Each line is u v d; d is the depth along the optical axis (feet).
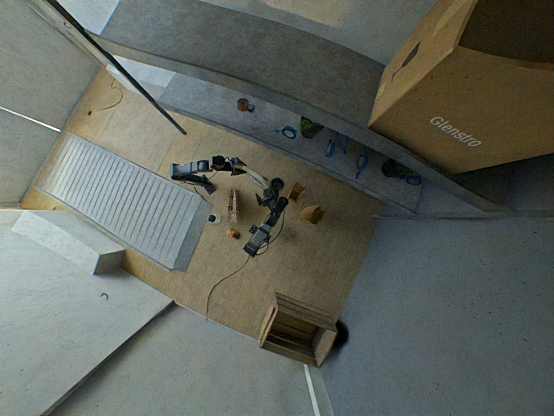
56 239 3.485
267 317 3.823
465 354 1.564
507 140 1.063
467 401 1.479
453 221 2.261
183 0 1.924
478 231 1.872
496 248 1.656
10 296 2.380
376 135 1.584
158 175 4.266
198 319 4.147
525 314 1.379
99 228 4.133
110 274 3.799
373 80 1.806
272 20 1.967
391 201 2.917
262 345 3.246
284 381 3.227
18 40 3.620
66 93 4.406
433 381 1.695
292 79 1.795
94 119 4.674
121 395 1.950
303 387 3.216
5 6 3.473
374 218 4.404
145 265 4.276
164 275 4.257
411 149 1.669
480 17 0.778
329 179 4.495
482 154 1.239
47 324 2.206
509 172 1.711
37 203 4.419
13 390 1.708
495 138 1.081
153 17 1.899
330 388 3.061
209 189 4.404
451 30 0.841
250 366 3.333
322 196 4.454
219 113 3.208
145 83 3.943
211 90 3.257
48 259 3.196
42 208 4.405
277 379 3.223
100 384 1.967
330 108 1.764
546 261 1.396
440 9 1.047
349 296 4.171
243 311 4.184
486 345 1.478
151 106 4.696
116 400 1.899
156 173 4.504
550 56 0.753
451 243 2.167
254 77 1.797
